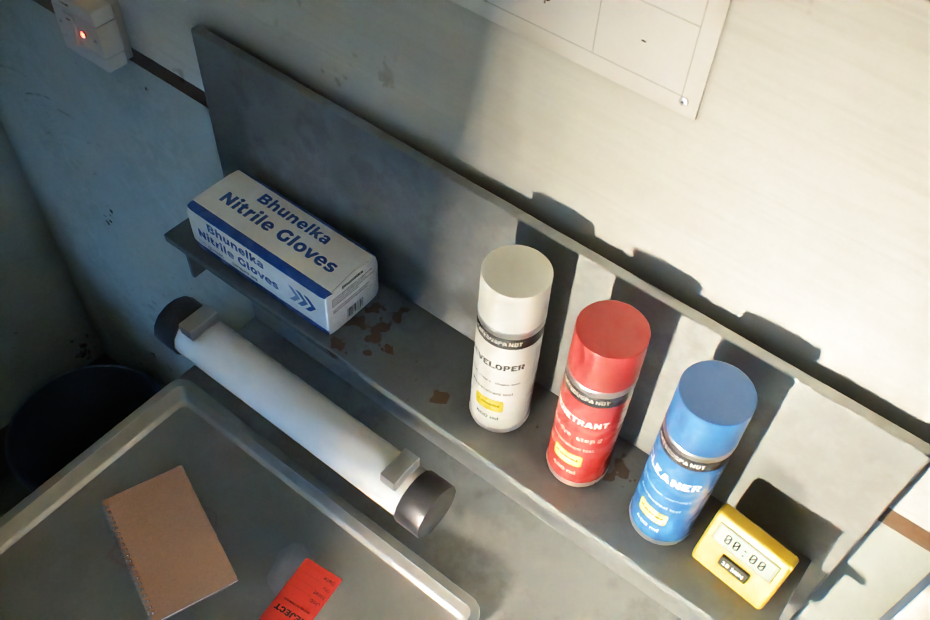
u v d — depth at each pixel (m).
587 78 0.716
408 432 1.265
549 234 0.826
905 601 0.811
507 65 0.762
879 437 0.722
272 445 1.199
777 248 0.702
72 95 1.353
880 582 0.874
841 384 0.748
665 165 0.721
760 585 0.825
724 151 0.677
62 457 1.967
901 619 0.811
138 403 1.961
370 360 0.992
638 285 0.794
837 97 0.594
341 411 0.988
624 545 0.874
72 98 1.360
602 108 0.725
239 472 1.205
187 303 1.058
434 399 0.966
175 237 1.088
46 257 1.858
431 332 1.022
